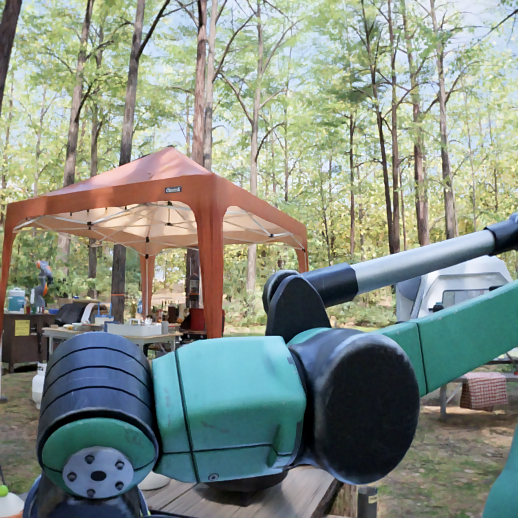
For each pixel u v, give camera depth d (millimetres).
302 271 6615
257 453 156
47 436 125
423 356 206
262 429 150
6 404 4631
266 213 5027
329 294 228
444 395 4167
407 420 162
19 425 3901
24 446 3340
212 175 3865
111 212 6354
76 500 141
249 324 21446
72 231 6102
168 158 5466
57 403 128
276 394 149
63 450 123
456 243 267
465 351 216
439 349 210
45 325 7328
